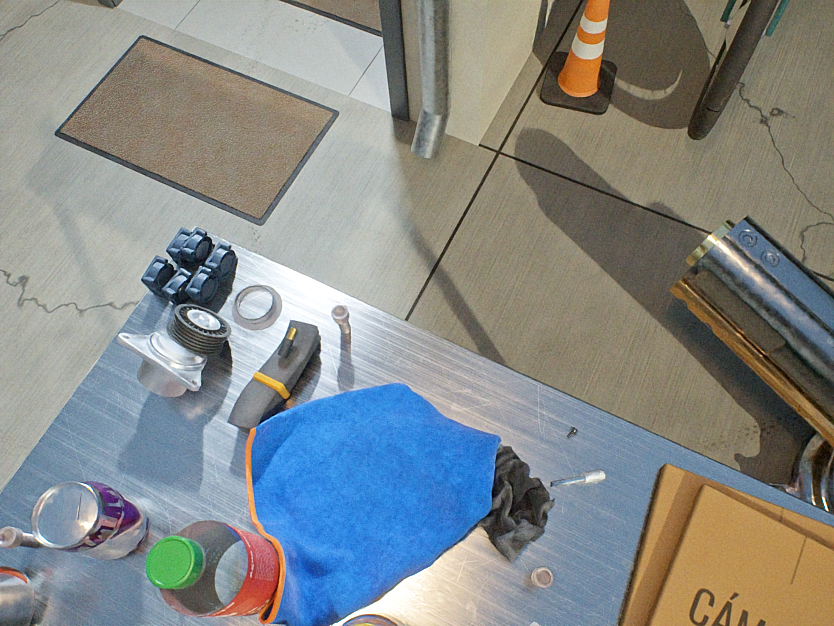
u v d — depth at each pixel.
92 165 1.846
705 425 1.516
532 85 1.929
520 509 0.633
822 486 1.384
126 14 2.078
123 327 0.726
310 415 0.674
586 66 1.804
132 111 1.913
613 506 0.639
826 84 1.908
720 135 1.843
